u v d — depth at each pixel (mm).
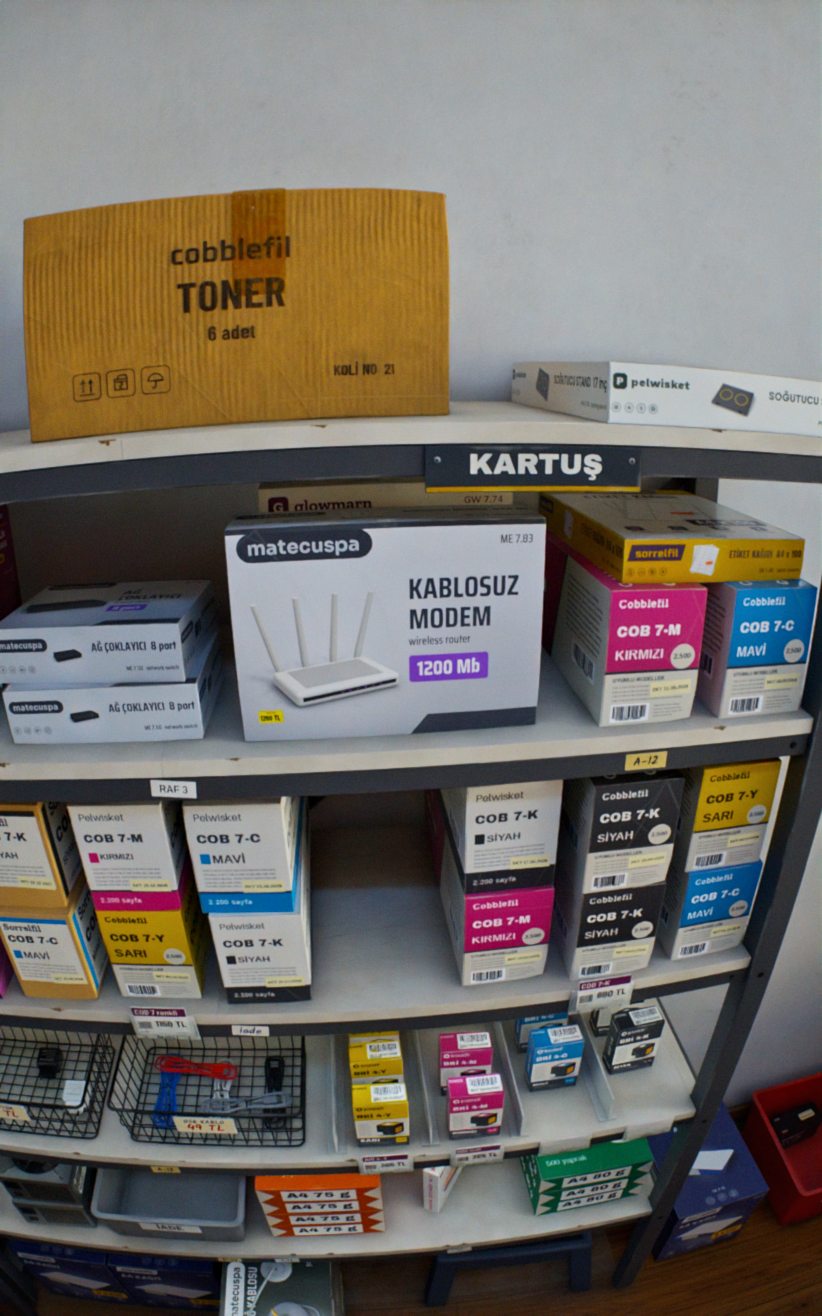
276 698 723
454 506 745
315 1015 837
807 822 815
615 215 944
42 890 770
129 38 766
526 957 876
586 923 850
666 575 737
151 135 831
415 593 703
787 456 663
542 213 935
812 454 663
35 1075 1050
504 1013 872
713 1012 1541
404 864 1120
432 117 869
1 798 694
